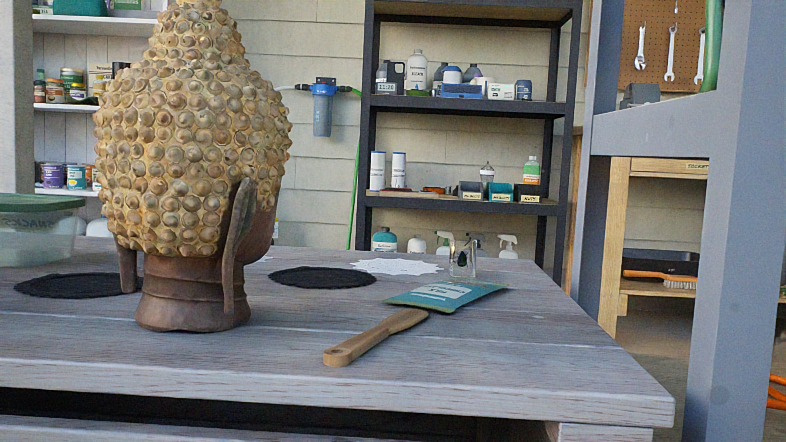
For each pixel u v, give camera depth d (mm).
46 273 698
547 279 801
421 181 3305
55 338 477
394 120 3275
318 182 3325
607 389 426
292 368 437
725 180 438
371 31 2762
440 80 3096
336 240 3357
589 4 3183
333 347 460
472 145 3277
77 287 635
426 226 3324
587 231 842
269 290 667
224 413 955
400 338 519
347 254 918
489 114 3215
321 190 3338
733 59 435
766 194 428
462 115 3221
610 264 2678
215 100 464
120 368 429
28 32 1776
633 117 642
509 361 474
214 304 513
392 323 541
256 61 3279
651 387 433
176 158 459
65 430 435
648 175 2633
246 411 953
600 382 438
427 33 3229
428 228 3325
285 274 747
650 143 591
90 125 3298
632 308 3355
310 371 433
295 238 3364
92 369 430
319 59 3266
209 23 496
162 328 502
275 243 3369
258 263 816
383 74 3102
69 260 776
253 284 692
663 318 3206
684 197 3258
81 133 3304
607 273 2682
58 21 2908
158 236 478
